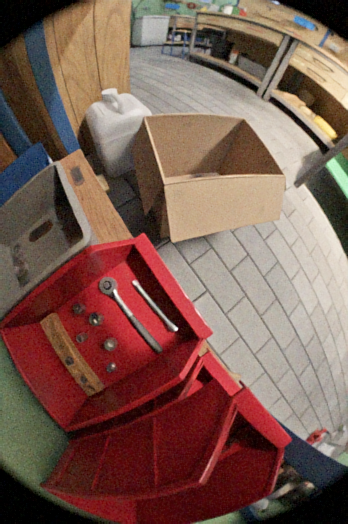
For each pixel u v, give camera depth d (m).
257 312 0.531
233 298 0.527
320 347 0.525
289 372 0.487
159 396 0.229
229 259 0.555
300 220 0.645
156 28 0.929
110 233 0.382
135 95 0.741
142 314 0.345
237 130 0.412
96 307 0.335
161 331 0.342
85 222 0.250
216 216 0.335
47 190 0.310
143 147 0.330
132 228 0.537
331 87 0.358
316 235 0.645
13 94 0.130
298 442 0.106
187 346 0.291
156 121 0.336
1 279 0.250
